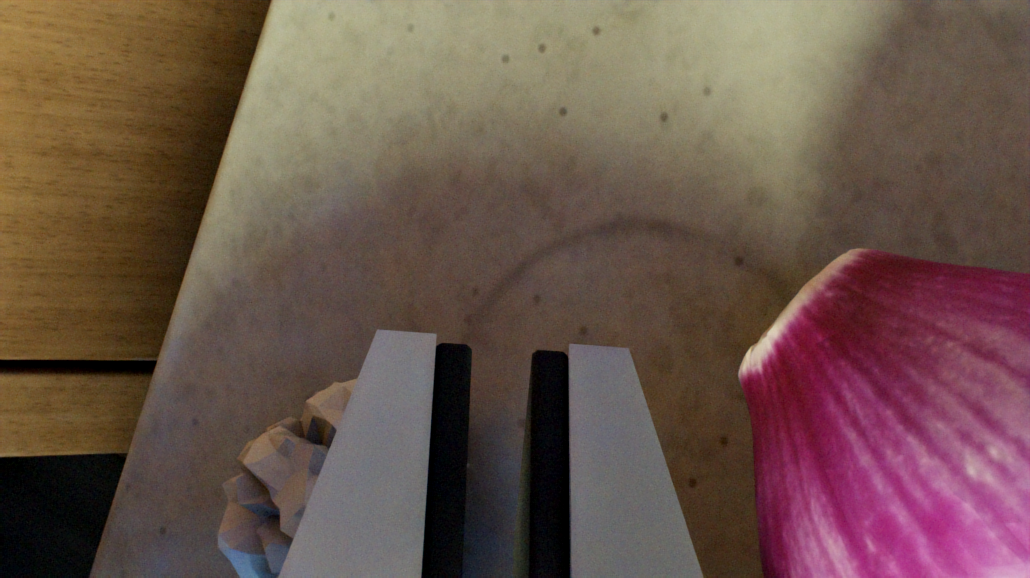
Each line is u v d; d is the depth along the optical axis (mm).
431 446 158
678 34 459
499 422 475
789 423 393
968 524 367
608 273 465
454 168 481
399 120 487
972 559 367
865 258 400
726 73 454
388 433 157
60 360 577
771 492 396
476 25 479
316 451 449
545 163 471
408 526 150
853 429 382
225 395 505
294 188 498
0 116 530
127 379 588
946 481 370
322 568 146
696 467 455
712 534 454
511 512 473
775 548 394
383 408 159
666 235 459
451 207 481
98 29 542
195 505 507
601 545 150
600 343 465
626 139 464
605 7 466
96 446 588
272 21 501
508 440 474
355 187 491
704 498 455
